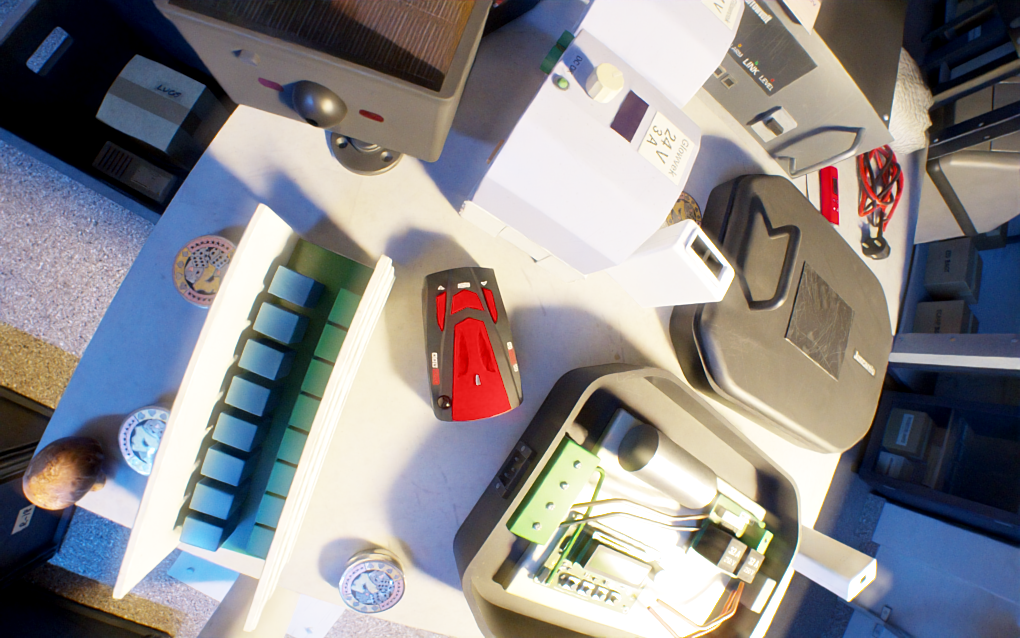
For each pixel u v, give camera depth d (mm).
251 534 187
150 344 195
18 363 655
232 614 531
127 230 728
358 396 234
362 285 222
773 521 335
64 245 684
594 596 262
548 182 174
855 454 1589
